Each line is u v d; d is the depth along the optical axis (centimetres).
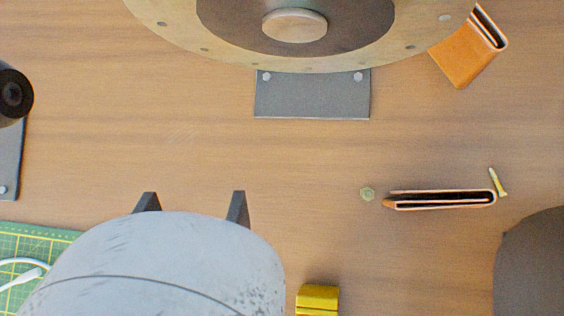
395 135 42.9
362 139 43.5
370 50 34.5
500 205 40.5
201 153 46.4
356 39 31.8
